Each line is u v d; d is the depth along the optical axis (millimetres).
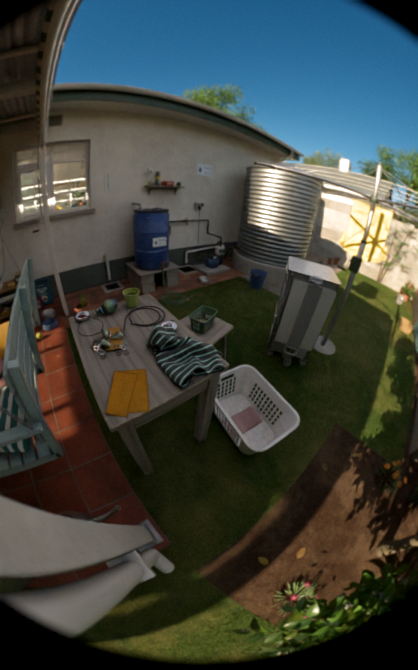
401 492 635
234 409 1398
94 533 215
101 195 2282
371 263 4612
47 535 104
